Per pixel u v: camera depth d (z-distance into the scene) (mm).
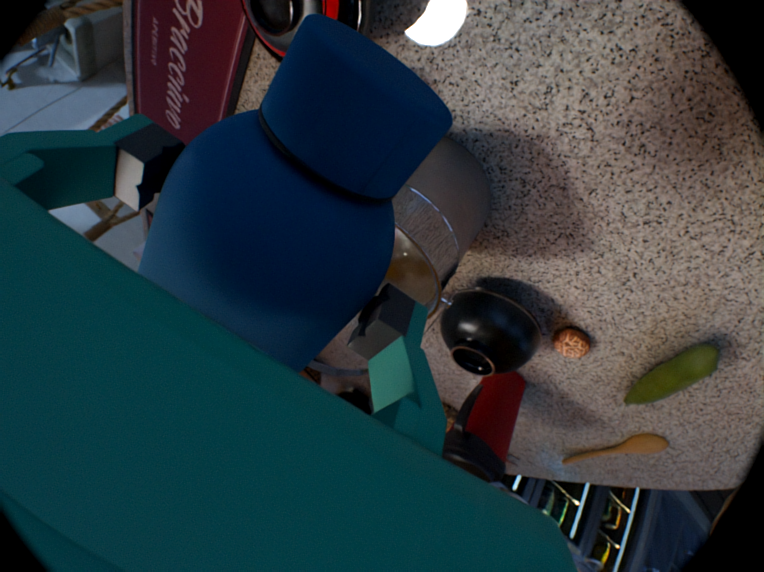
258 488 53
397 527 60
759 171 223
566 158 313
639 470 571
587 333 438
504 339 416
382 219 96
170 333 58
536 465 769
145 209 995
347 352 900
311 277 85
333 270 87
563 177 326
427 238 299
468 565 62
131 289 59
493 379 566
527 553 69
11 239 52
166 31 459
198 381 56
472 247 447
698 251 296
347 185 81
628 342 410
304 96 71
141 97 606
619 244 338
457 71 313
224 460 52
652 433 491
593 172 307
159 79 542
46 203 76
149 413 50
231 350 63
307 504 55
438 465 71
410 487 65
